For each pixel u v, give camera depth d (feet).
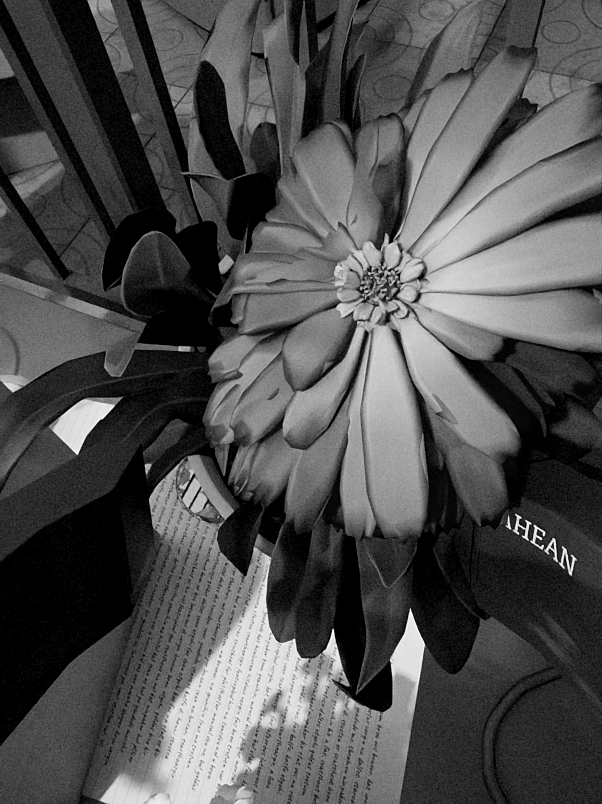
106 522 0.343
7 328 2.122
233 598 1.638
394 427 0.287
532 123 0.293
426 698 1.498
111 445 0.401
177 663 1.575
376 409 0.294
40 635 0.311
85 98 1.662
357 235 0.314
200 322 0.515
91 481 0.353
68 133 1.966
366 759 1.444
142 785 1.458
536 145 0.287
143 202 2.029
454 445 0.291
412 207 0.313
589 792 1.386
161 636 1.609
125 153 1.869
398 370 0.295
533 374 0.318
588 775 1.400
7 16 1.638
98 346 2.056
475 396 0.275
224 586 1.654
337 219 0.327
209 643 1.591
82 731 1.422
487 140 0.296
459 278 0.294
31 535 0.301
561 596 0.309
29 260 2.900
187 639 1.600
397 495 0.283
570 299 0.270
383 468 0.287
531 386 0.346
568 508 0.310
